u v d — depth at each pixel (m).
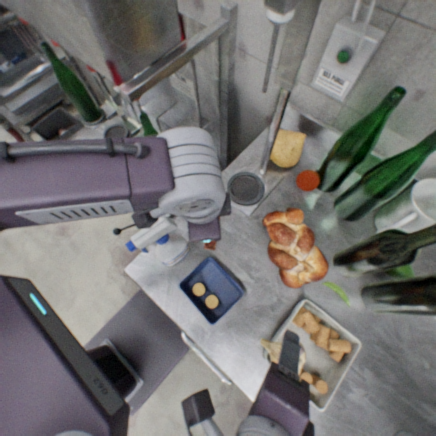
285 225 0.575
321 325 0.510
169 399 1.200
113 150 0.165
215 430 0.211
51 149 0.154
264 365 0.521
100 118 1.036
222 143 0.907
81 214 0.188
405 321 0.550
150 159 0.178
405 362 0.519
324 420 0.483
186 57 0.480
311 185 0.654
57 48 1.157
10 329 0.392
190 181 0.181
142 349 1.071
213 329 0.550
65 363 0.375
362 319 0.553
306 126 0.700
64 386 0.360
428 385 0.503
